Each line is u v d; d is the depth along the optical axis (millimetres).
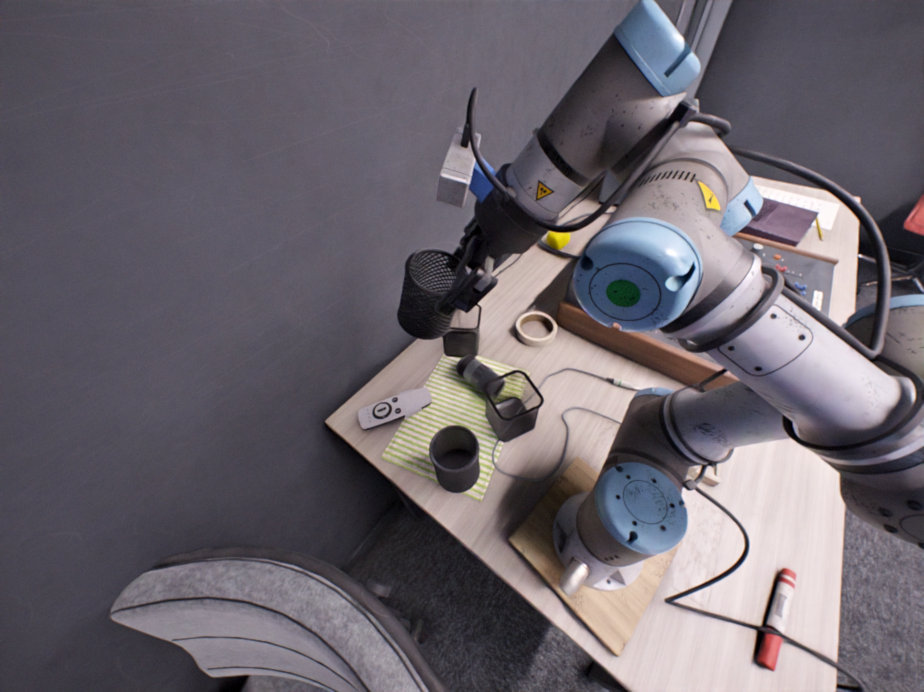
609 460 414
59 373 338
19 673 437
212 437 506
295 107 398
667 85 213
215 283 414
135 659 580
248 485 607
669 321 178
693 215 176
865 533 1151
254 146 383
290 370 566
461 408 676
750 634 441
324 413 684
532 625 1026
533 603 470
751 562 492
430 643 1008
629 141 233
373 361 736
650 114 221
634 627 438
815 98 1884
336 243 527
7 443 330
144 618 336
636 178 222
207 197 369
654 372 719
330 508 869
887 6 1582
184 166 343
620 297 182
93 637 498
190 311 406
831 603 458
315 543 888
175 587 332
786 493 551
